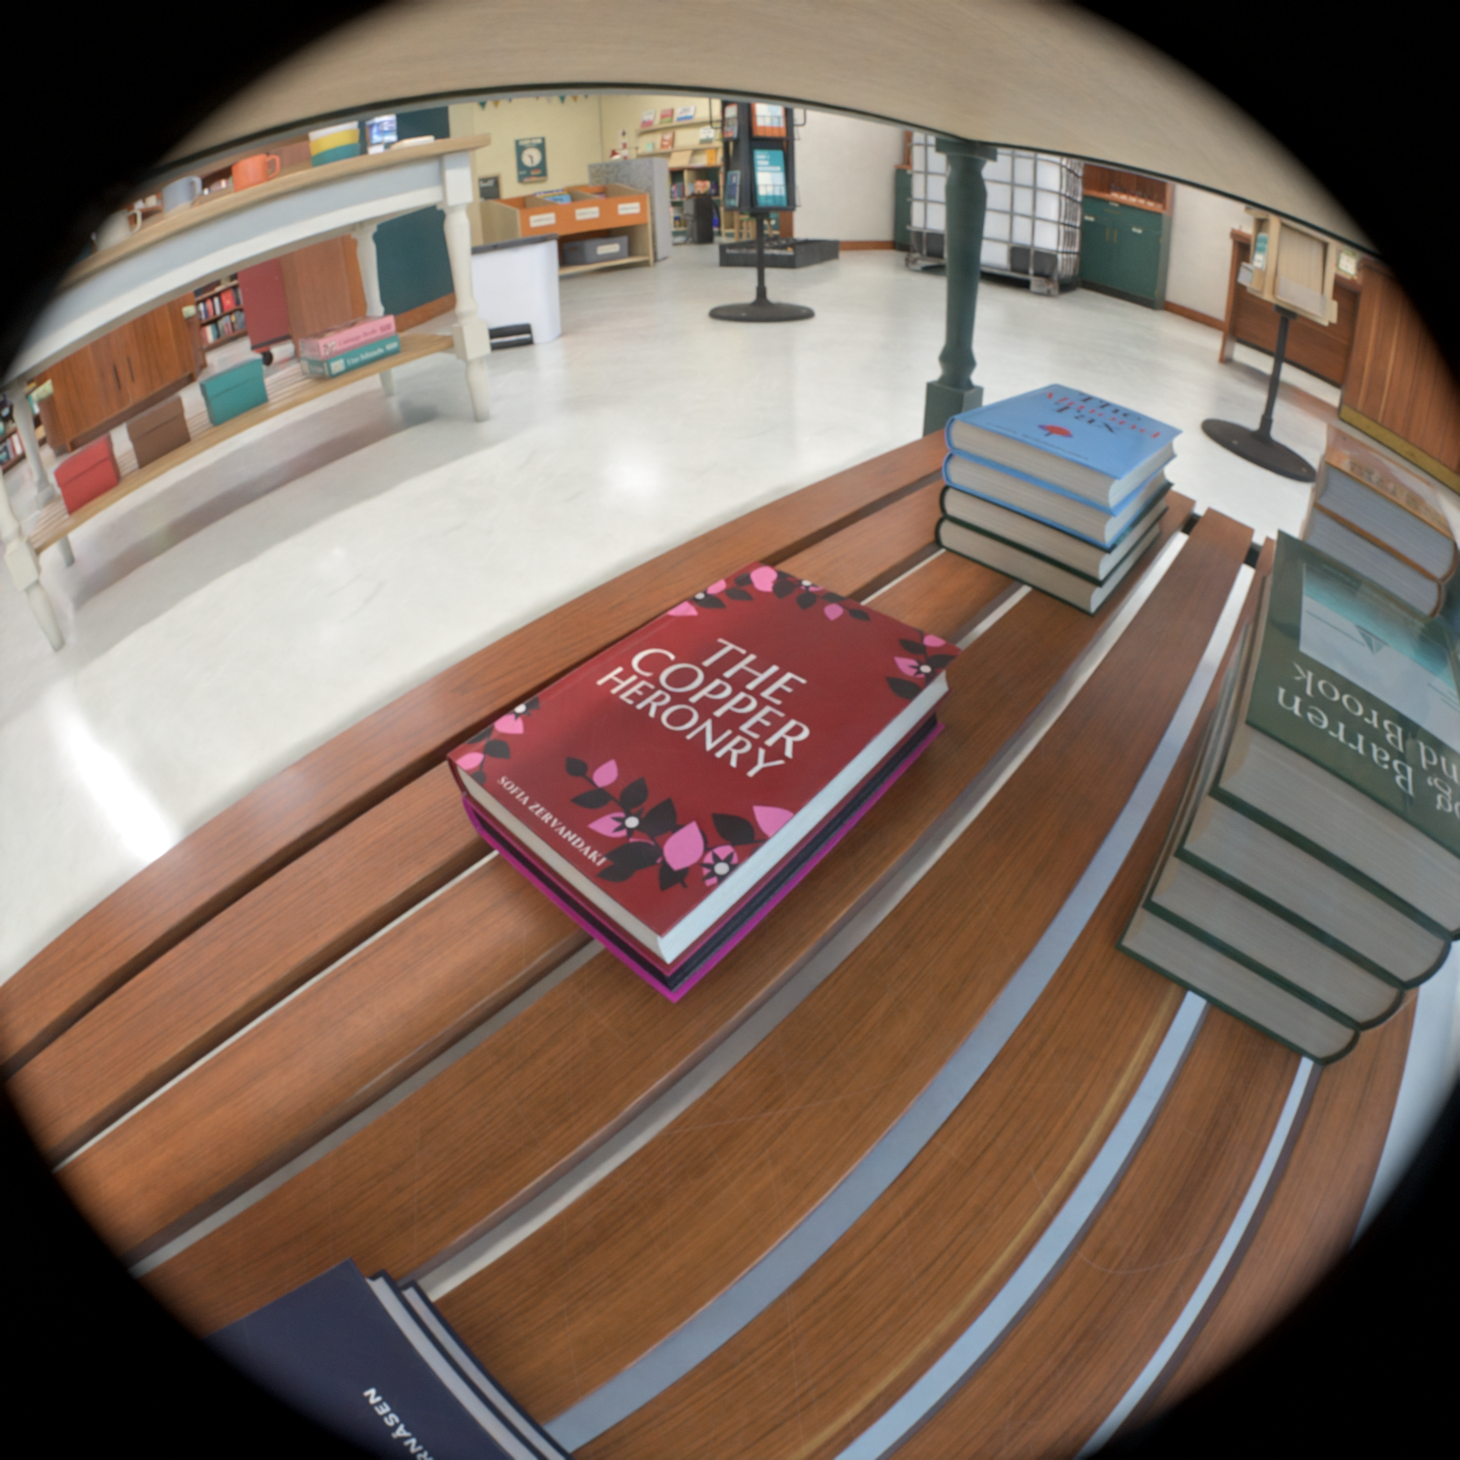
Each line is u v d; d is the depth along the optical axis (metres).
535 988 0.539
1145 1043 0.285
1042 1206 0.234
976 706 0.466
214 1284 0.186
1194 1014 0.480
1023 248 3.435
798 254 3.727
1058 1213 0.231
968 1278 0.215
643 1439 0.167
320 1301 0.156
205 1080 0.269
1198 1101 0.256
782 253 3.715
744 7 0.190
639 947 0.308
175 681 0.870
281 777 0.434
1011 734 0.446
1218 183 0.424
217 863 0.377
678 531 1.079
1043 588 0.570
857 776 0.376
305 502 1.325
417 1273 0.221
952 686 0.482
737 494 1.173
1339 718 0.219
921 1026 0.307
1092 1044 0.289
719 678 0.394
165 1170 0.225
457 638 0.895
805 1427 0.171
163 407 1.076
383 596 0.989
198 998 0.305
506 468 1.326
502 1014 0.521
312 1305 0.154
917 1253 0.227
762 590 0.458
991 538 0.579
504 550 1.064
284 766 0.729
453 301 3.407
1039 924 0.342
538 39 0.212
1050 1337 0.187
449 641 0.891
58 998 0.284
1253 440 1.534
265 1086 0.273
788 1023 0.312
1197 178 0.445
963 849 0.381
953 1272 0.218
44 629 0.946
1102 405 0.614
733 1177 0.258
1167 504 0.729
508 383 1.852
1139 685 0.479
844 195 4.656
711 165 5.942
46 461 3.225
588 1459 0.157
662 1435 0.169
